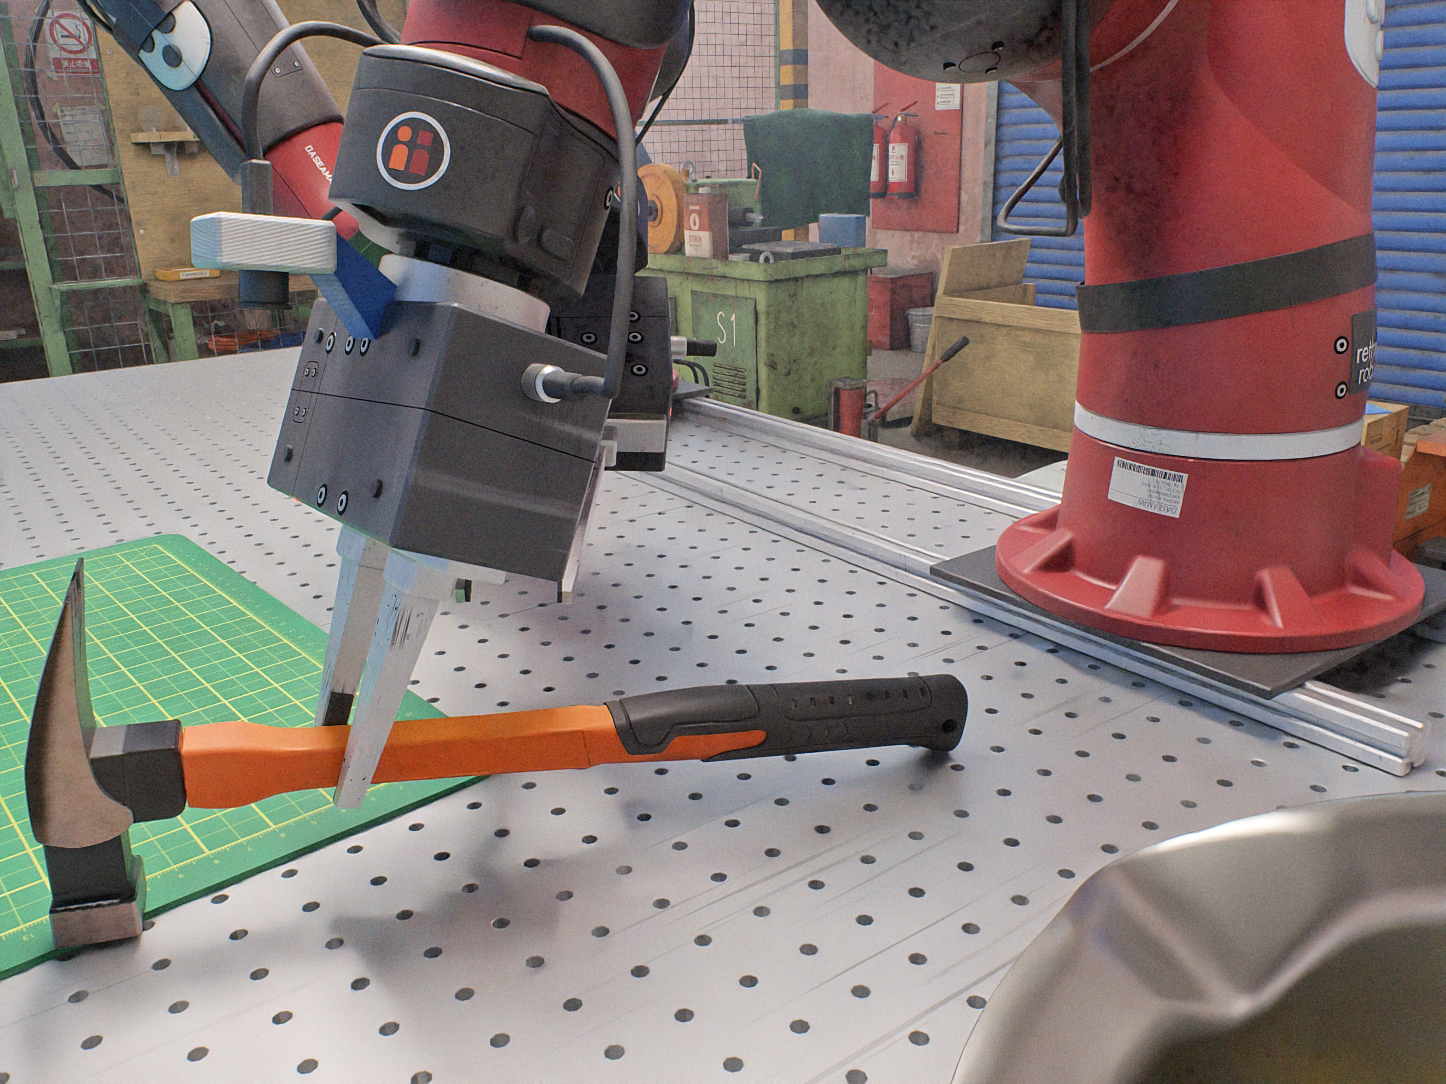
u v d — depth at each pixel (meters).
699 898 0.413
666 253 4.423
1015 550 0.637
